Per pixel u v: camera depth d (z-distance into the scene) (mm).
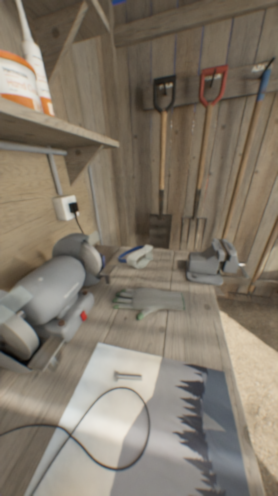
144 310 472
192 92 957
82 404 301
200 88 870
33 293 334
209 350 378
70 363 367
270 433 835
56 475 231
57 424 279
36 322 354
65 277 398
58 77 667
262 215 1224
